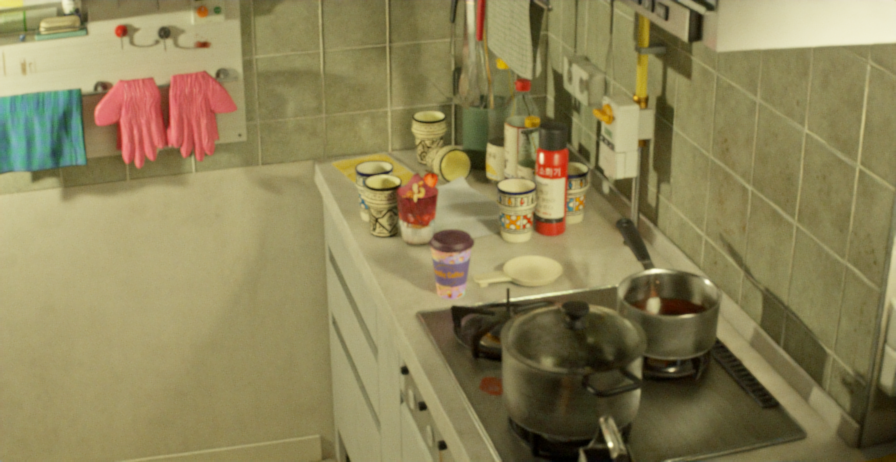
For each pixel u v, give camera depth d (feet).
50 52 9.246
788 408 6.769
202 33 9.531
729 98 7.412
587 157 9.824
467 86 9.435
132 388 10.572
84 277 10.064
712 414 6.684
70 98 9.246
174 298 10.359
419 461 7.859
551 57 10.341
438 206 9.330
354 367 9.811
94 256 10.019
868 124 5.995
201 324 10.518
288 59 9.836
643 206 8.873
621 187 9.225
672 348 6.880
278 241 10.418
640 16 8.073
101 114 9.341
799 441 6.468
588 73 9.247
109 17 9.274
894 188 5.842
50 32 8.823
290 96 9.960
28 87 9.301
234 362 10.742
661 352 6.900
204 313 10.487
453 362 7.217
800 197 6.741
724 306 7.711
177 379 10.656
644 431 6.546
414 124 9.992
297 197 10.312
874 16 5.395
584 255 8.570
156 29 9.416
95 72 9.410
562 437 6.209
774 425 6.569
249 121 9.949
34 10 8.992
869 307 6.171
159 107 9.451
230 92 9.779
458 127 10.460
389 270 8.368
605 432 5.207
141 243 10.091
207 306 10.470
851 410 6.431
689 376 7.052
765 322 7.291
